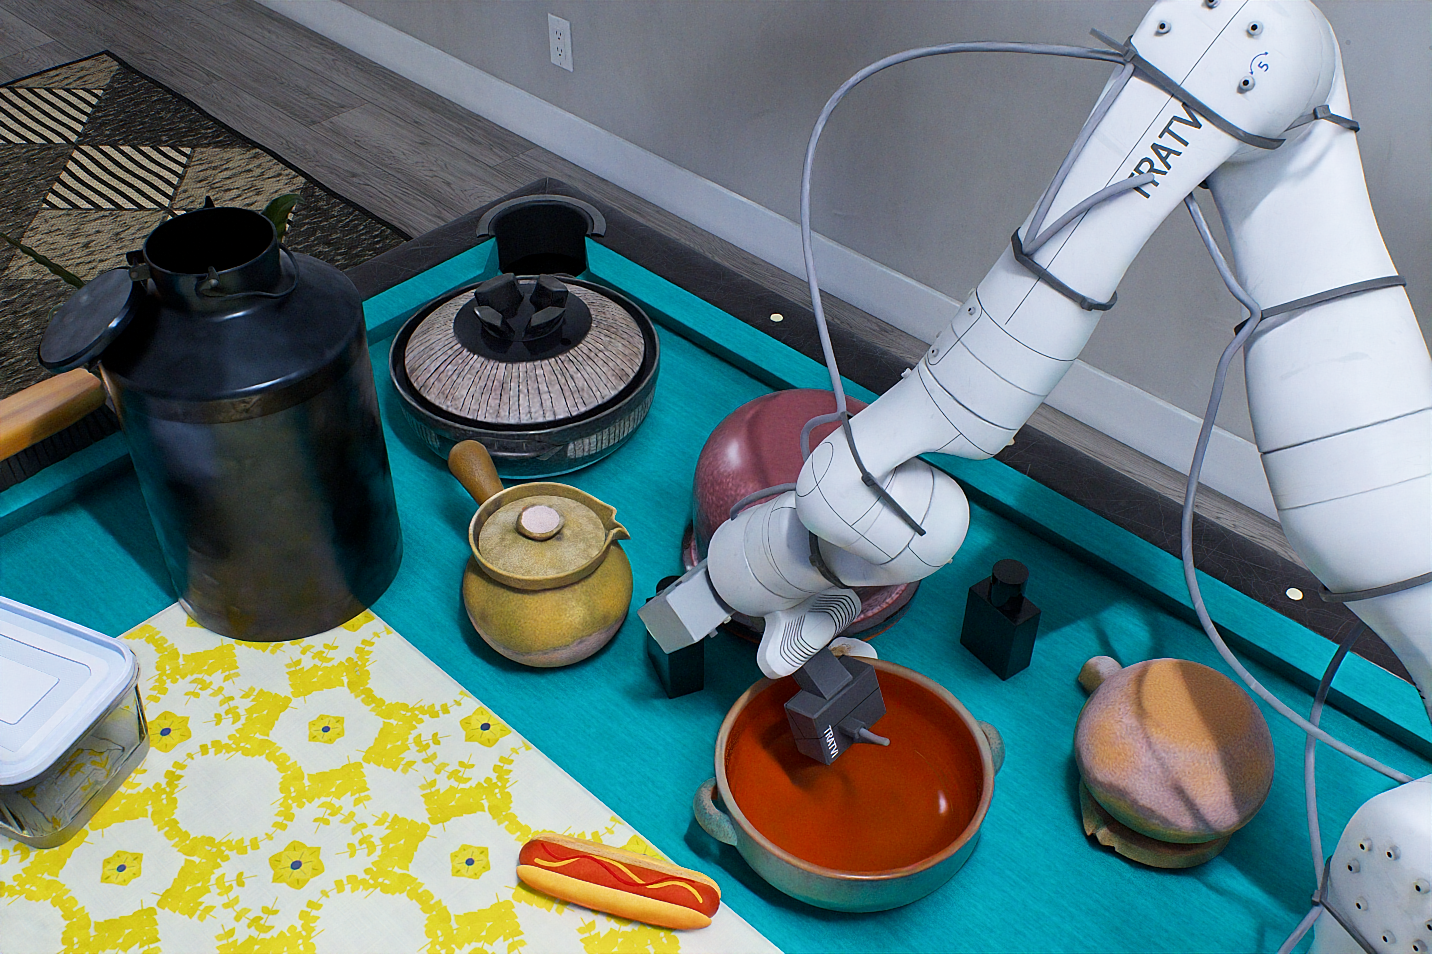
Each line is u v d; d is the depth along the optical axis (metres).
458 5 3.418
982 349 0.811
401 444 1.437
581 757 1.149
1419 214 2.064
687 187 3.132
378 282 1.581
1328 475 0.718
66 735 1.029
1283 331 0.745
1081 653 1.237
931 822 1.090
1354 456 0.710
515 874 1.067
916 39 2.534
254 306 1.090
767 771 1.119
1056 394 2.681
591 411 1.344
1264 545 2.428
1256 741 1.014
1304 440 0.724
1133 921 1.043
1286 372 0.734
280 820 1.101
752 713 1.105
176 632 1.244
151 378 1.069
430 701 1.189
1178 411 2.509
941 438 0.833
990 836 1.097
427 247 1.635
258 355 1.078
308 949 1.019
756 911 1.046
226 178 3.292
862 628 1.213
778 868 0.998
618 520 1.357
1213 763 0.997
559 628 1.152
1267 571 1.257
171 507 1.149
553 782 1.129
